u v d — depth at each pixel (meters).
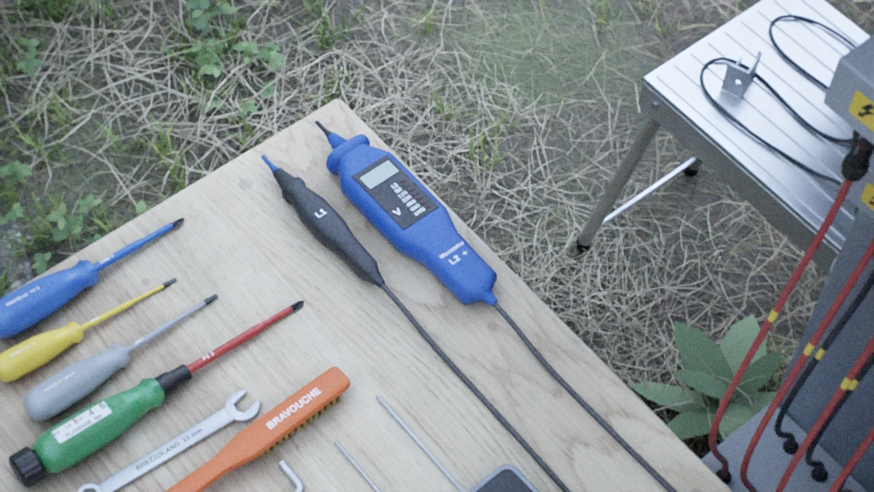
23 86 2.590
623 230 2.453
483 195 2.485
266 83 2.578
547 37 2.689
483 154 2.490
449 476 1.257
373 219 1.384
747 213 2.407
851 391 1.245
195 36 2.667
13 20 2.677
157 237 1.390
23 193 2.460
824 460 1.445
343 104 1.487
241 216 1.406
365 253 1.359
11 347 1.319
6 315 1.296
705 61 2.001
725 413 2.167
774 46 2.020
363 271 1.352
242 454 1.240
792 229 1.895
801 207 1.870
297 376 1.311
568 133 2.565
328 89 2.586
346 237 1.367
